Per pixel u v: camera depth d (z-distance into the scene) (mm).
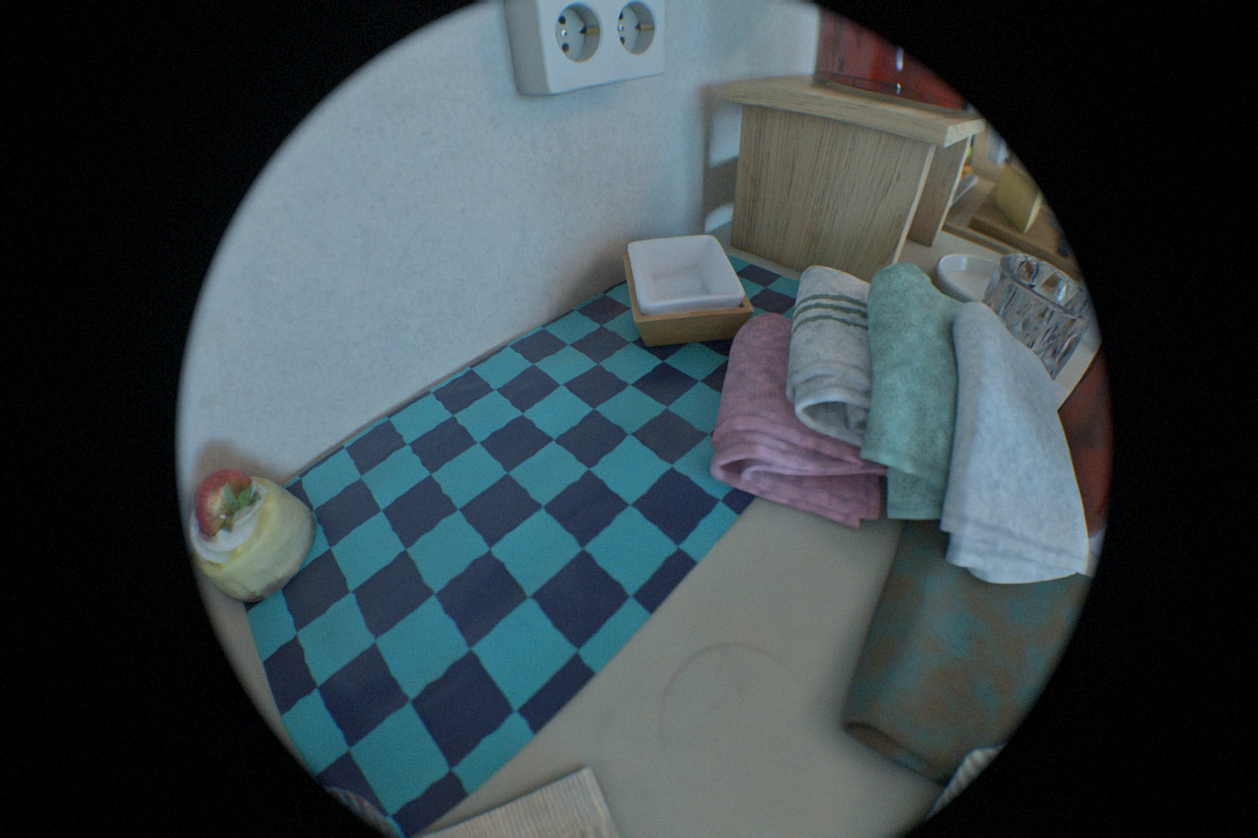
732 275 335
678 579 225
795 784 161
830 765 165
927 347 222
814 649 198
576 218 362
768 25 380
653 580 225
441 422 310
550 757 173
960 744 153
